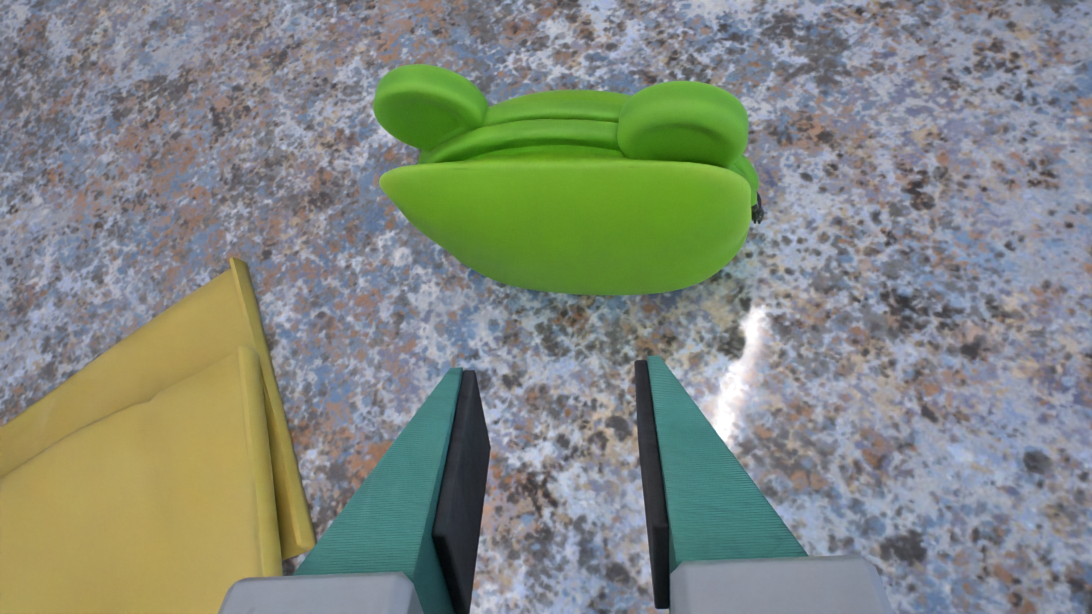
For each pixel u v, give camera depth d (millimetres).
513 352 240
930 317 213
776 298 226
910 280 218
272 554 219
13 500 246
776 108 251
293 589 76
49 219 316
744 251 234
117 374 267
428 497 91
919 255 220
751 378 218
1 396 285
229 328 263
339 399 249
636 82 270
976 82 237
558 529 215
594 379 230
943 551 190
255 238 285
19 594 232
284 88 313
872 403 208
